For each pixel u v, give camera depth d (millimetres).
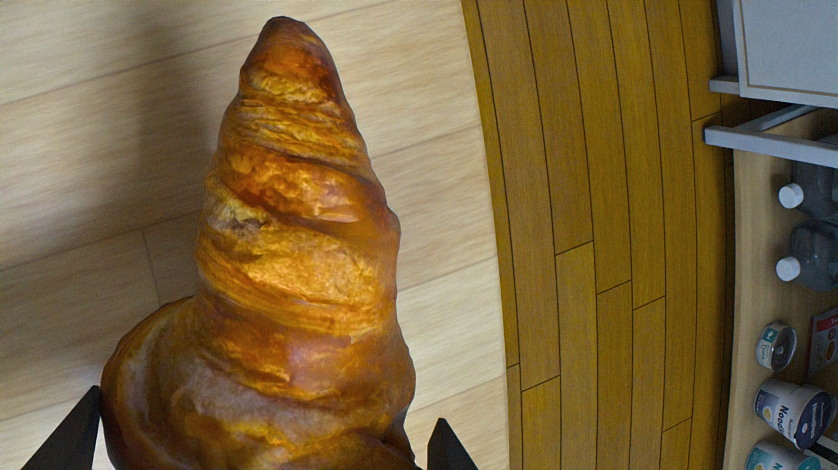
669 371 1080
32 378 238
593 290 1029
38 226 227
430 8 220
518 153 968
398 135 228
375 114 226
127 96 220
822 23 720
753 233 951
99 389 185
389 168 231
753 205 940
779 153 841
